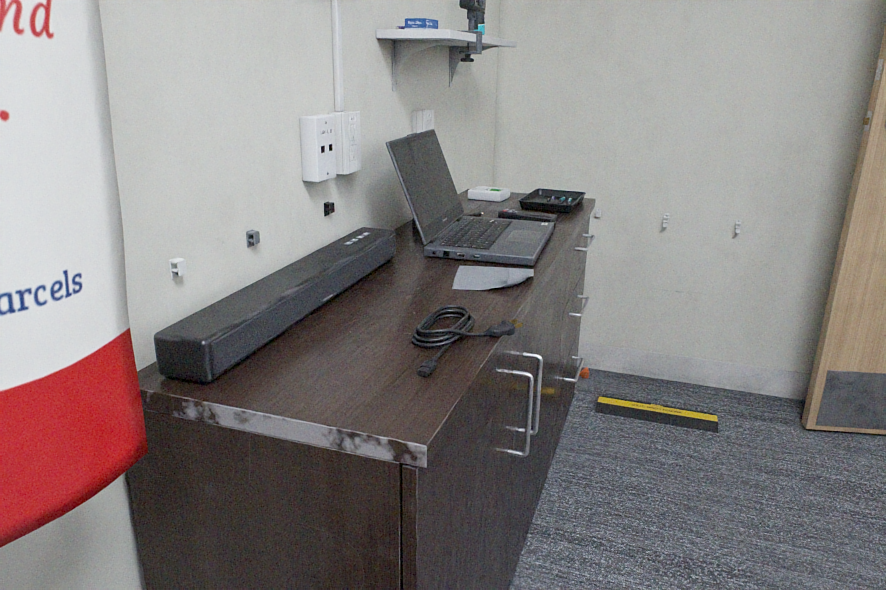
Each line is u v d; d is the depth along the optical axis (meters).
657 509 1.810
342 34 1.307
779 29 2.117
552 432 1.813
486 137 2.394
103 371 0.592
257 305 0.918
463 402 0.823
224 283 1.044
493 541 1.185
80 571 0.835
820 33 2.086
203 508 0.840
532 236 1.486
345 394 0.808
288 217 1.199
